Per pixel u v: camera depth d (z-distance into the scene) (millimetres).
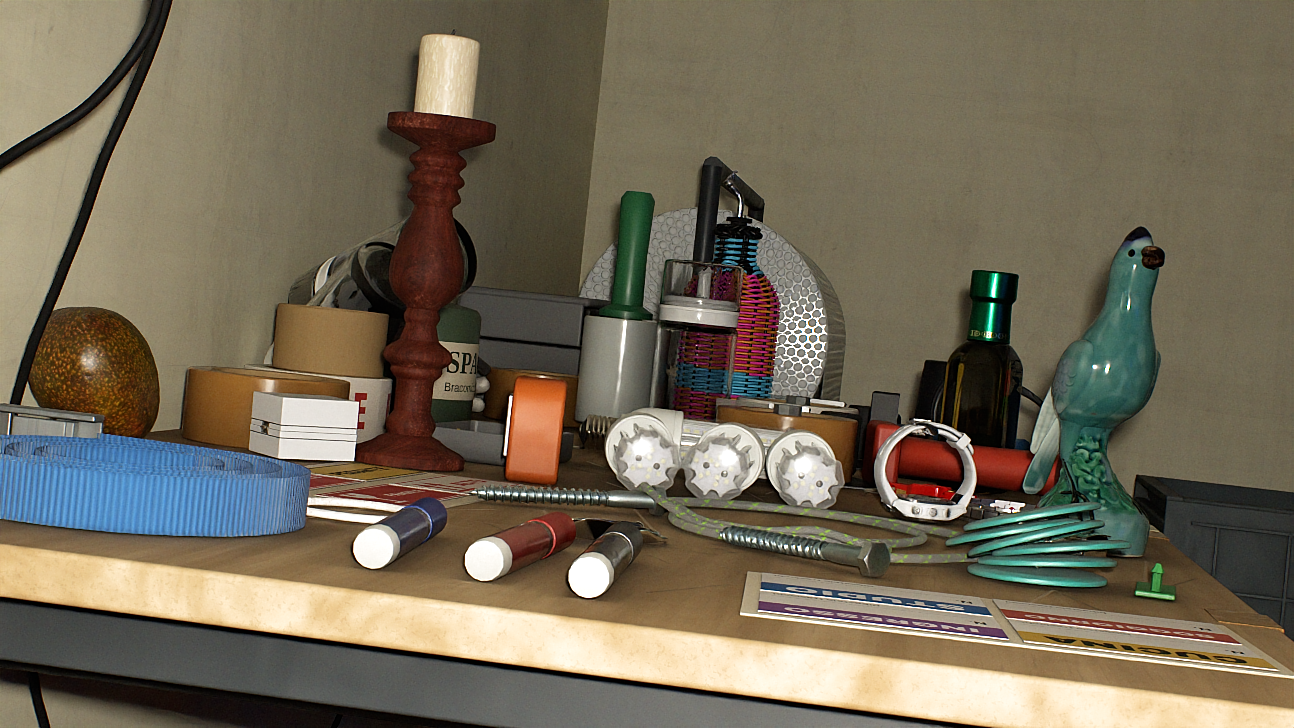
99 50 1255
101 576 754
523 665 732
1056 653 767
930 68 2966
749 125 3004
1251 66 2901
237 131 1514
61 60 1203
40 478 820
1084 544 978
